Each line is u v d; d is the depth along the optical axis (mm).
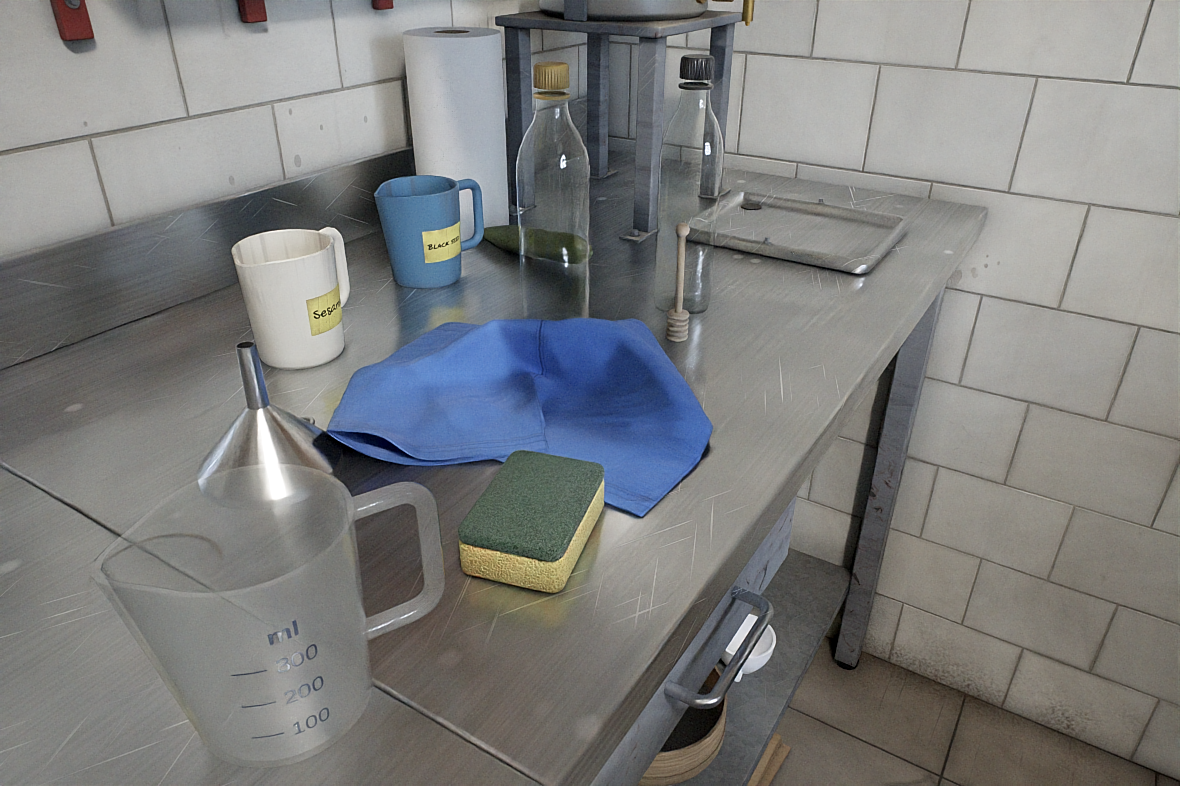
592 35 1172
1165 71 996
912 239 1031
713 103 1118
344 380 706
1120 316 1130
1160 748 1361
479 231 942
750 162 1320
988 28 1074
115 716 406
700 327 802
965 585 1428
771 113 1270
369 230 1036
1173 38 979
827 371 724
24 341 728
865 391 746
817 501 1520
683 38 1295
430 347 756
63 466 592
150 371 718
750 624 1339
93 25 720
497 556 478
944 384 1301
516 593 482
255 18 830
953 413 1313
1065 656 1383
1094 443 1217
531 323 681
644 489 567
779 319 819
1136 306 1115
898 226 1023
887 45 1146
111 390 689
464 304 848
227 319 813
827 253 937
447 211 853
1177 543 1213
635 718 442
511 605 473
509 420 638
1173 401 1139
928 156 1176
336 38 936
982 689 1498
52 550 513
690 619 479
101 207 767
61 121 719
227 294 868
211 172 850
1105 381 1174
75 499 558
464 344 685
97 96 738
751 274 925
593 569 500
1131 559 1258
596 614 467
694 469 593
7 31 667
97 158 752
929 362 1299
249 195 879
